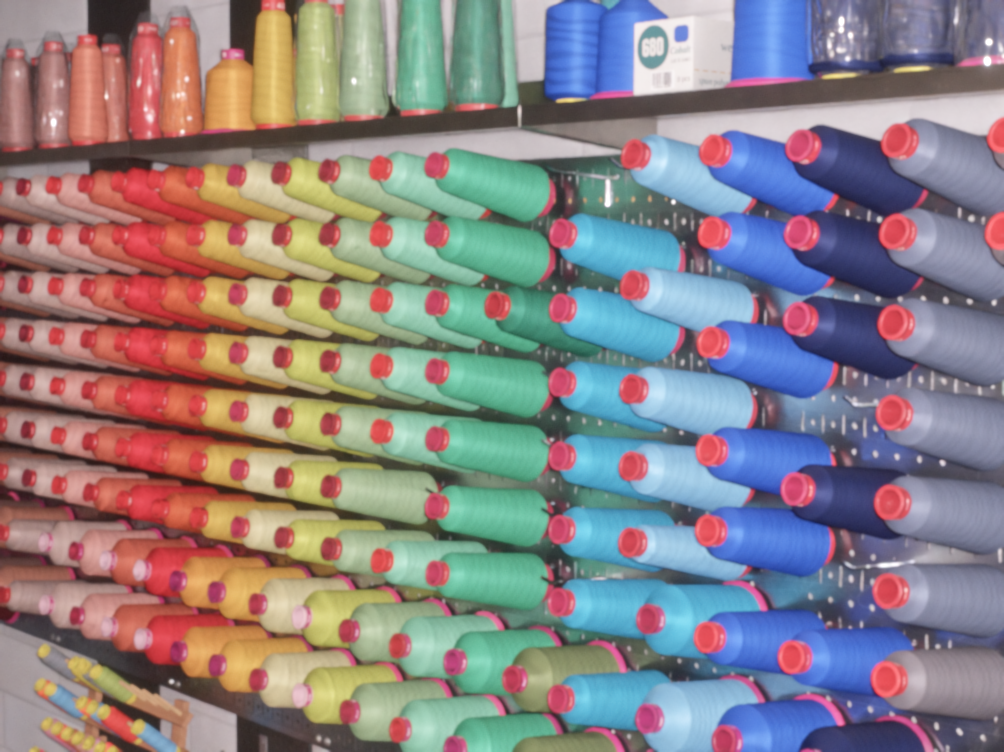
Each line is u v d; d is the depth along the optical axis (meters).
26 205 2.703
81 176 2.461
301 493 2.107
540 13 1.990
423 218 2.082
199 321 2.461
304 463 2.114
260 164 2.162
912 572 1.431
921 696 1.427
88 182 2.448
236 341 2.170
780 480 1.604
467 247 1.859
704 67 1.562
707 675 1.813
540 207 1.923
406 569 1.958
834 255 1.480
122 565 2.512
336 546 2.028
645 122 1.843
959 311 1.440
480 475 2.081
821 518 1.503
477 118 1.778
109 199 2.466
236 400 2.176
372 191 2.021
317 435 2.114
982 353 1.448
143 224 2.399
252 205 2.269
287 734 2.431
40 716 3.076
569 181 1.937
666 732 1.680
